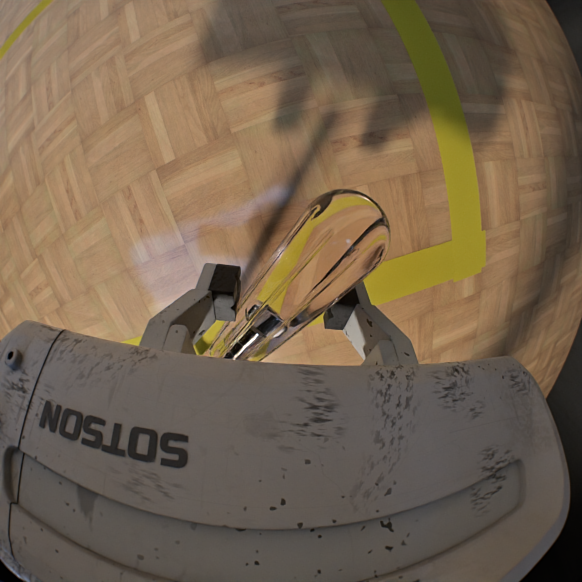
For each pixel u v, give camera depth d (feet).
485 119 0.361
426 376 0.184
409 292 0.546
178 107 0.366
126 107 0.350
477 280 0.538
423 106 0.368
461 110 0.360
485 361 0.203
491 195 0.442
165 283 0.523
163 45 0.294
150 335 0.204
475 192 0.441
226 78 0.348
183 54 0.312
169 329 0.213
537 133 0.347
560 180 0.395
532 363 0.727
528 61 0.238
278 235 0.486
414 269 0.521
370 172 0.435
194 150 0.408
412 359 0.225
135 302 0.542
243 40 0.309
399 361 0.222
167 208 0.453
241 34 0.302
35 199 0.403
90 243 0.472
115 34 0.250
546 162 0.380
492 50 0.261
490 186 0.433
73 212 0.435
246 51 0.322
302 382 0.170
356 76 0.349
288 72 0.347
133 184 0.426
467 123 0.373
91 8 0.174
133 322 0.566
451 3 0.210
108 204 0.438
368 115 0.385
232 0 0.254
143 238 0.477
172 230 0.473
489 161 0.406
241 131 0.398
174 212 0.458
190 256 0.499
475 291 0.552
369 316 0.266
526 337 0.648
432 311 0.572
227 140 0.404
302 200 0.458
